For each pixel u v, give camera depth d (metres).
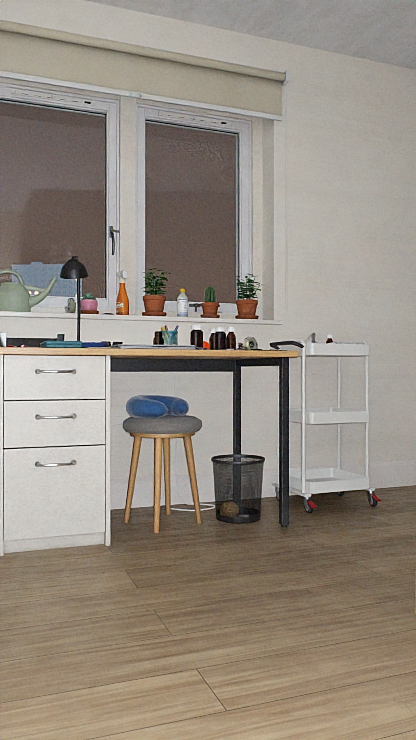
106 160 3.114
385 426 3.478
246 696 1.230
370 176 3.447
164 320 2.979
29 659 1.388
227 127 3.327
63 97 3.011
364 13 2.995
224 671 1.333
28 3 2.800
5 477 2.175
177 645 1.461
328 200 3.351
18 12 2.785
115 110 3.113
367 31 3.155
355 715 1.160
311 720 1.144
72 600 1.749
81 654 1.413
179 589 1.839
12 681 1.288
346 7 2.946
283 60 3.257
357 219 3.416
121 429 2.948
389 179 3.492
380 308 3.468
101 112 3.104
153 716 1.158
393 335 3.498
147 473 2.993
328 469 3.271
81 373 2.269
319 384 3.329
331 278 3.357
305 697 1.226
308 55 3.310
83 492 2.270
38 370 2.194
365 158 3.436
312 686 1.269
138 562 2.100
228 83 3.126
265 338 3.216
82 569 2.025
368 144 3.443
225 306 3.321
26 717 1.153
